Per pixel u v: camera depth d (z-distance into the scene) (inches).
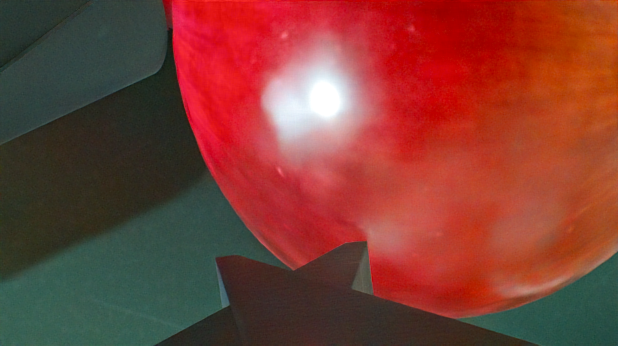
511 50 6.87
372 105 6.97
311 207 7.39
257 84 7.22
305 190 7.33
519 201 7.20
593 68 7.02
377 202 7.20
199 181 9.37
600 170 7.29
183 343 3.54
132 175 9.21
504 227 7.30
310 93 7.06
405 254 7.41
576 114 7.06
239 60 7.27
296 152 7.23
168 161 9.30
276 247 7.93
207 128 7.71
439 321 3.43
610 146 7.24
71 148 9.07
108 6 5.81
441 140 6.98
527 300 8.05
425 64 6.87
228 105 7.42
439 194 7.13
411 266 7.49
